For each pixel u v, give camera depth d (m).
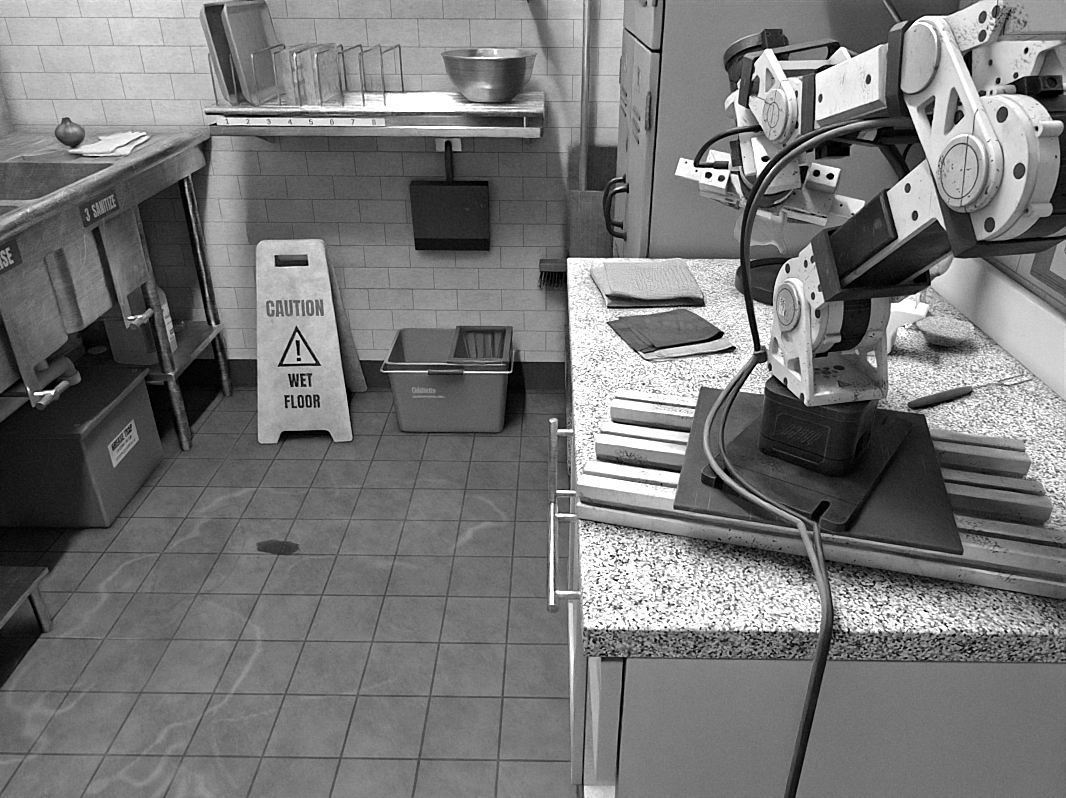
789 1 1.244
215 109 2.146
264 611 1.915
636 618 0.632
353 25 2.376
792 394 0.704
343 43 2.399
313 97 2.333
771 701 0.658
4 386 1.635
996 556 0.649
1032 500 0.704
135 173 2.064
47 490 2.137
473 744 1.589
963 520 0.678
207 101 2.481
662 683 0.650
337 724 1.630
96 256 1.961
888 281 0.638
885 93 0.532
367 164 2.563
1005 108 0.450
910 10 1.247
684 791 0.711
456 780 1.519
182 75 2.447
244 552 2.108
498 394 2.570
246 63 2.186
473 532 2.185
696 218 1.403
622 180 1.707
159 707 1.666
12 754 1.566
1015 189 0.449
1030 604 0.647
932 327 1.074
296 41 2.398
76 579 2.013
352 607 1.928
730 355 1.062
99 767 1.541
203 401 2.839
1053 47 0.486
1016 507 0.706
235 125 2.227
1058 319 0.965
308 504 2.297
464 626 1.873
